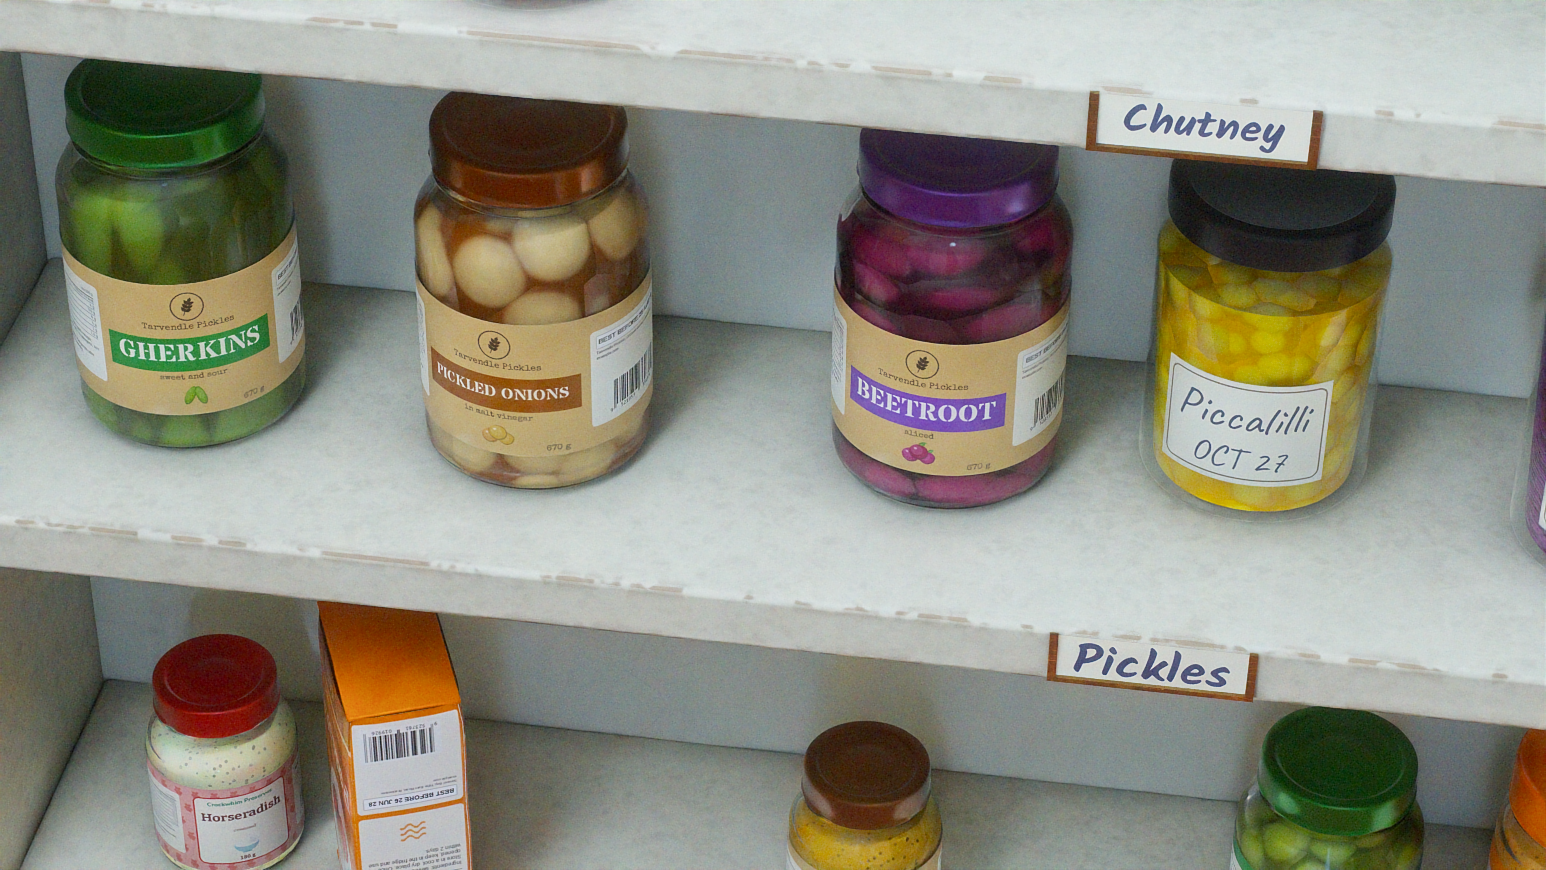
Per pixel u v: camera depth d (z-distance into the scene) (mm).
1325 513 1317
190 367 1312
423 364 1317
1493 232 1335
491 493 1321
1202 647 1260
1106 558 1295
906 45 1150
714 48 1147
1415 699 1259
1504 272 1345
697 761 1533
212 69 1177
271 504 1315
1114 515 1315
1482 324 1360
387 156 1388
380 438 1347
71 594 1514
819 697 1519
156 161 1267
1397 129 1124
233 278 1297
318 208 1408
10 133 1380
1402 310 1362
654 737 1547
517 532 1303
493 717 1554
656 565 1289
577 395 1295
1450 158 1128
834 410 1323
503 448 1306
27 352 1387
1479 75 1139
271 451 1340
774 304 1403
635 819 1505
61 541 1308
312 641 1543
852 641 1281
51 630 1492
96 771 1524
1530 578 1289
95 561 1311
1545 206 1325
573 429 1303
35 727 1483
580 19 1160
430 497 1319
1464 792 1498
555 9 1165
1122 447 1347
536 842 1493
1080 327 1388
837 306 1295
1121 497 1323
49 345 1391
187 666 1447
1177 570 1290
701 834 1498
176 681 1439
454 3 1167
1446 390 1380
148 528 1303
